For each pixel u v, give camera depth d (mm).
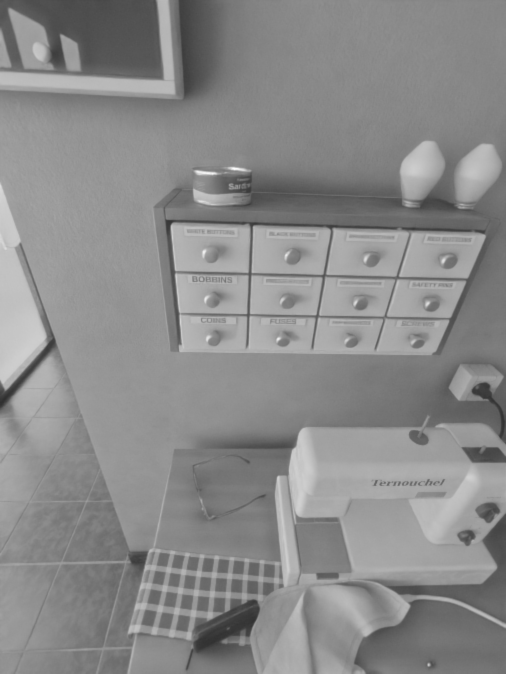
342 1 435
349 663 508
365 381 812
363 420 891
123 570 1262
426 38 459
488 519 518
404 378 811
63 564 1270
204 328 499
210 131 510
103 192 553
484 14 447
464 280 474
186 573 614
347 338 495
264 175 547
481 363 793
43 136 506
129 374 772
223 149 524
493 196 580
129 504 1073
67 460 1660
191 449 853
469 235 435
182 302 473
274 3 434
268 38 453
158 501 1070
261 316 493
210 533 678
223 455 841
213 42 453
